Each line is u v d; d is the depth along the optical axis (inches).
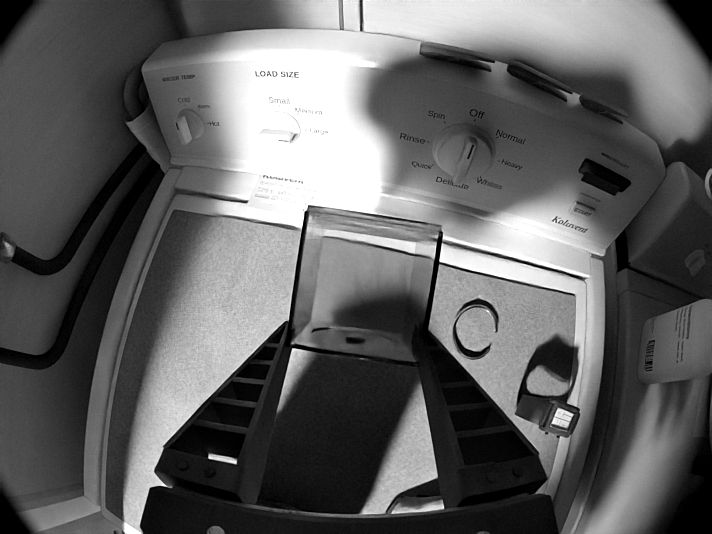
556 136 9.79
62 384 12.49
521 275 13.67
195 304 13.23
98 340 16.23
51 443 10.49
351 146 13.17
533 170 11.52
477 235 14.40
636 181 9.55
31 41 5.19
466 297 13.23
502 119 10.12
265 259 13.86
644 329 12.18
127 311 13.52
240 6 13.71
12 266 8.59
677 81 8.00
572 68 12.30
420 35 14.31
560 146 10.07
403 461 10.96
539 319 12.79
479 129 10.69
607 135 8.80
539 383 11.81
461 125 10.80
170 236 14.40
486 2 10.82
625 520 8.28
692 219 9.09
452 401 5.42
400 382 12.12
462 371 5.65
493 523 2.51
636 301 13.03
